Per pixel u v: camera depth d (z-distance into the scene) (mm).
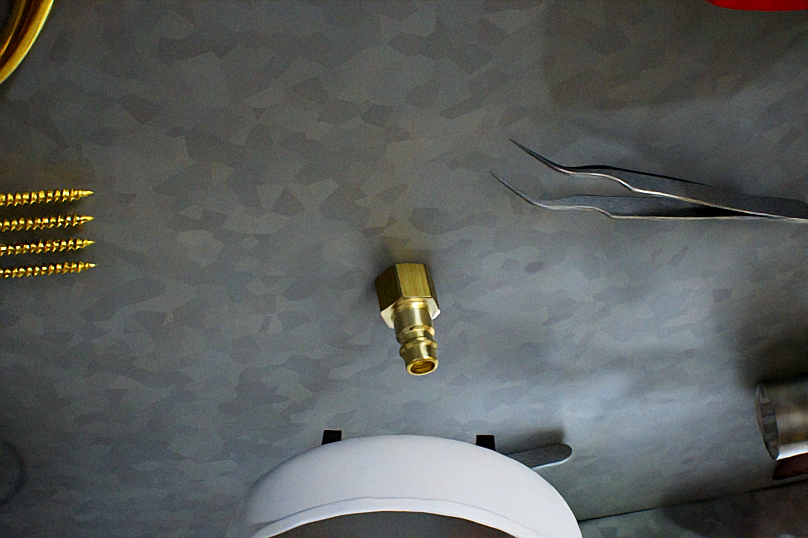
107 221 309
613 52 293
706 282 391
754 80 311
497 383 420
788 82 314
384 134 303
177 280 336
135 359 365
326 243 335
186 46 265
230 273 338
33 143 279
